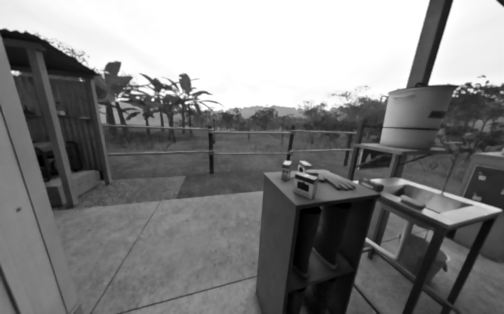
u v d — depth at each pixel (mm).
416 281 675
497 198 1302
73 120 2012
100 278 1044
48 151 1784
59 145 1663
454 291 842
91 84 2122
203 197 2198
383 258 1189
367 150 992
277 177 753
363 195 597
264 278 839
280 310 645
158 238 1413
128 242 1353
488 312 947
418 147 790
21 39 1422
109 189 2312
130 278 1053
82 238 1374
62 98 2118
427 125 757
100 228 1506
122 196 2126
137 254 1239
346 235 756
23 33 1337
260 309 910
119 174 2997
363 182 914
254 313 890
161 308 894
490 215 679
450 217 631
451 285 1102
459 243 1515
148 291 979
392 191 959
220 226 1610
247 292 998
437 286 1091
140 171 3214
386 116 908
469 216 644
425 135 769
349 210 626
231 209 1930
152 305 907
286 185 660
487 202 1350
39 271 605
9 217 517
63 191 1855
